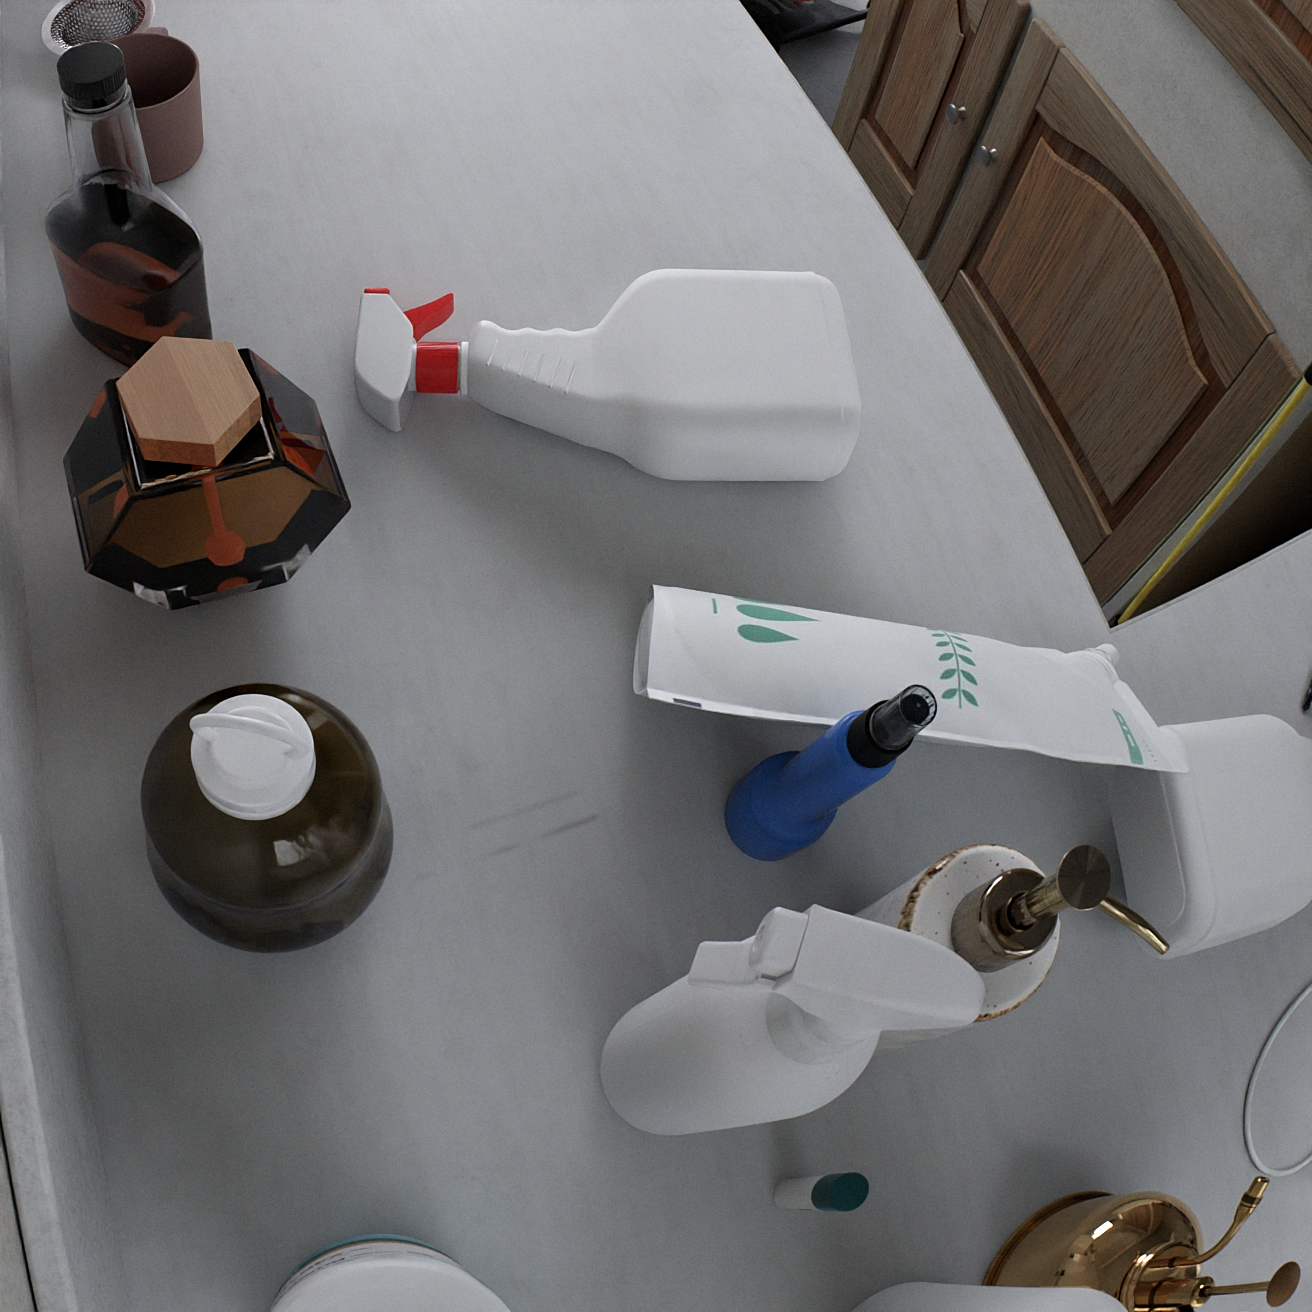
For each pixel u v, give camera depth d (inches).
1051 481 59.43
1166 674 20.20
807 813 17.32
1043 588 21.85
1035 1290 9.59
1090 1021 15.89
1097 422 54.89
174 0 34.70
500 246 28.24
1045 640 21.10
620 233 28.43
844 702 17.80
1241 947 16.01
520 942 18.40
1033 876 12.96
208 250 28.40
